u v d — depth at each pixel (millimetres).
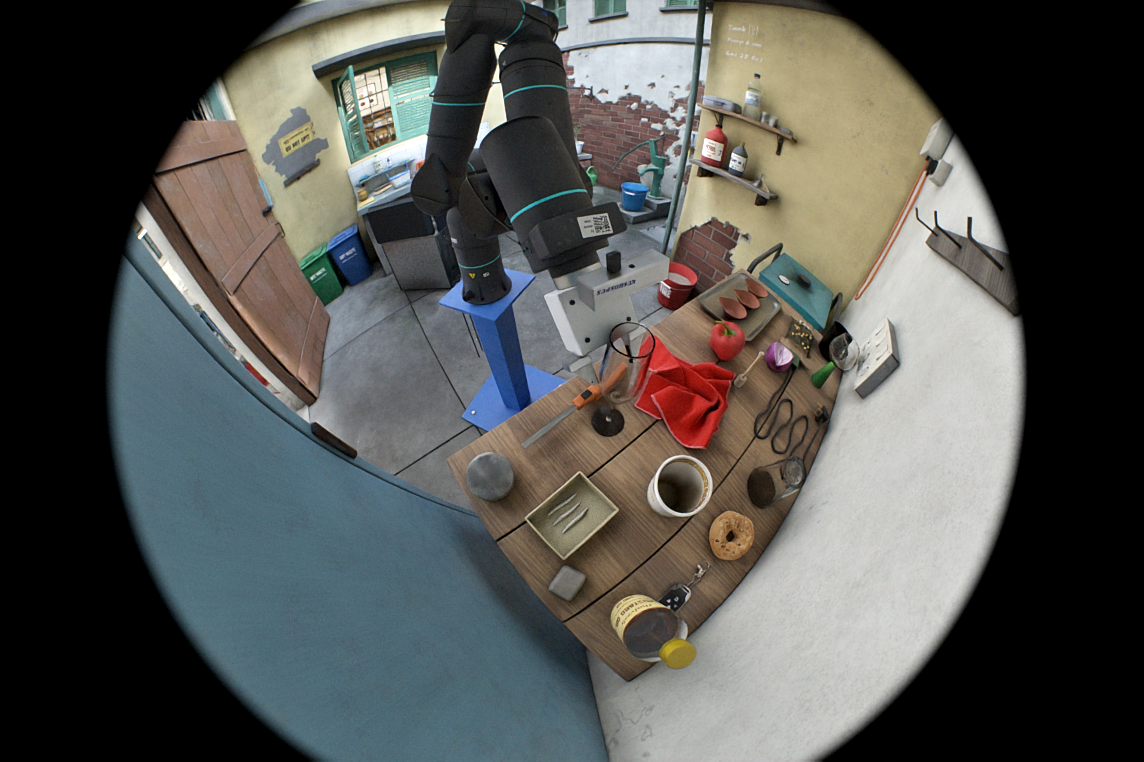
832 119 339
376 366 1532
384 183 1787
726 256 1420
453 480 1171
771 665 98
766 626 163
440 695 74
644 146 2392
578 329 313
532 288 1901
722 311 643
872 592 68
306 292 1440
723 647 184
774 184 864
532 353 1577
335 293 1966
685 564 337
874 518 135
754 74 430
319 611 61
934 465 74
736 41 342
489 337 927
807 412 476
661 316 1757
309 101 585
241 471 65
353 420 1315
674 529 371
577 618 297
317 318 1571
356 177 1529
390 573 159
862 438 270
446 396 1419
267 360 925
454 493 1136
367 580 124
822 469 354
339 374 1498
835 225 699
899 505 104
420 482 1153
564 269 294
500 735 62
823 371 483
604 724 135
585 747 79
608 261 215
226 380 73
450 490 1143
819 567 172
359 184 1545
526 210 254
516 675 163
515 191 245
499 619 267
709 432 420
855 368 456
